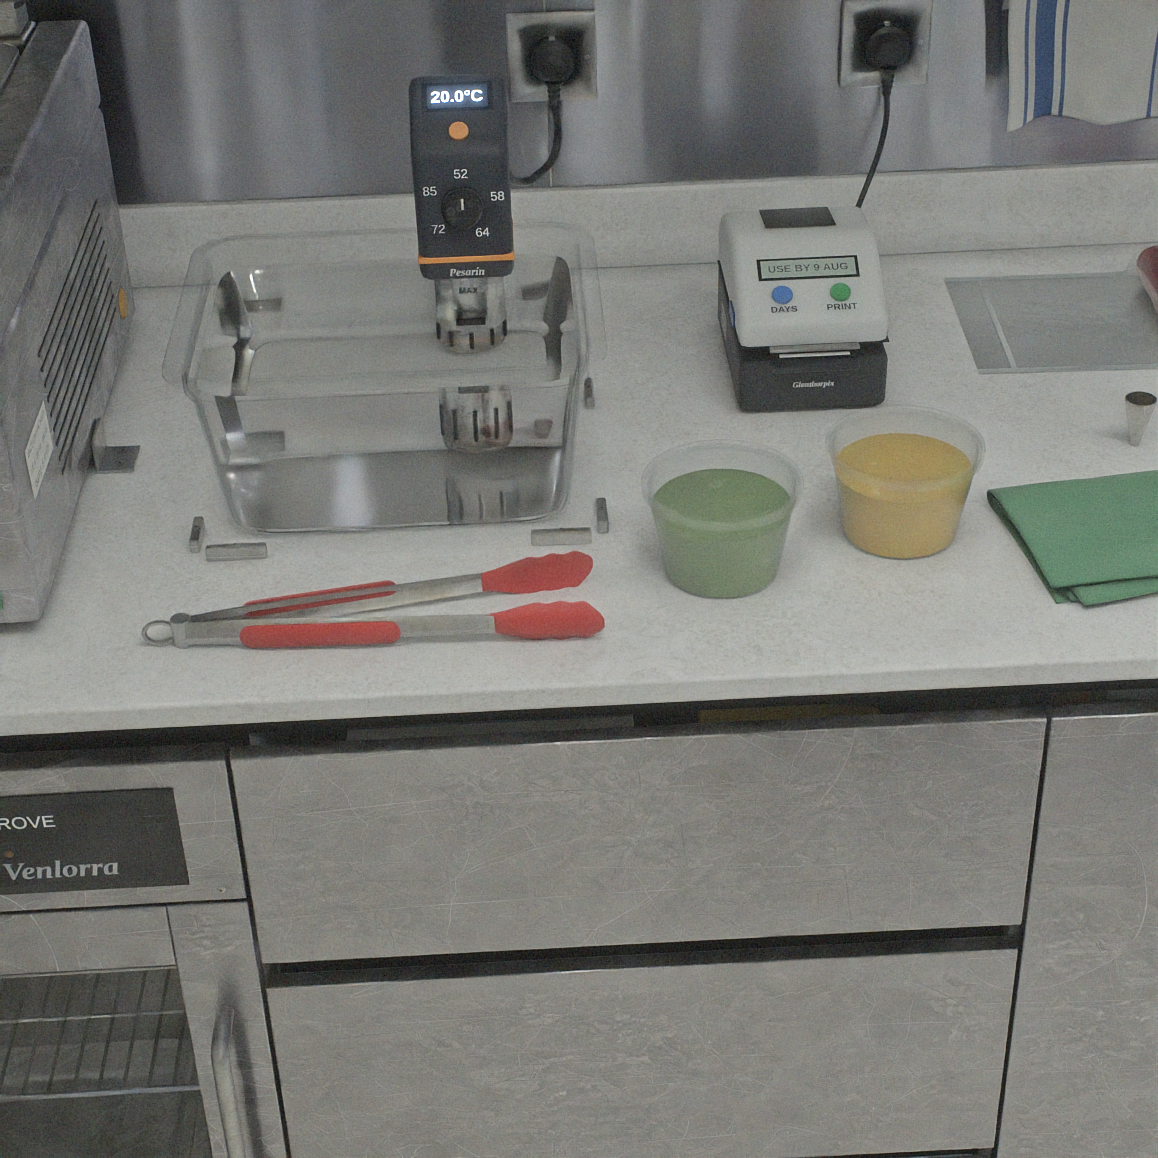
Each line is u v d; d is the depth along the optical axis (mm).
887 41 1800
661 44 1834
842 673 1397
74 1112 2128
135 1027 1857
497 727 1622
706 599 1473
